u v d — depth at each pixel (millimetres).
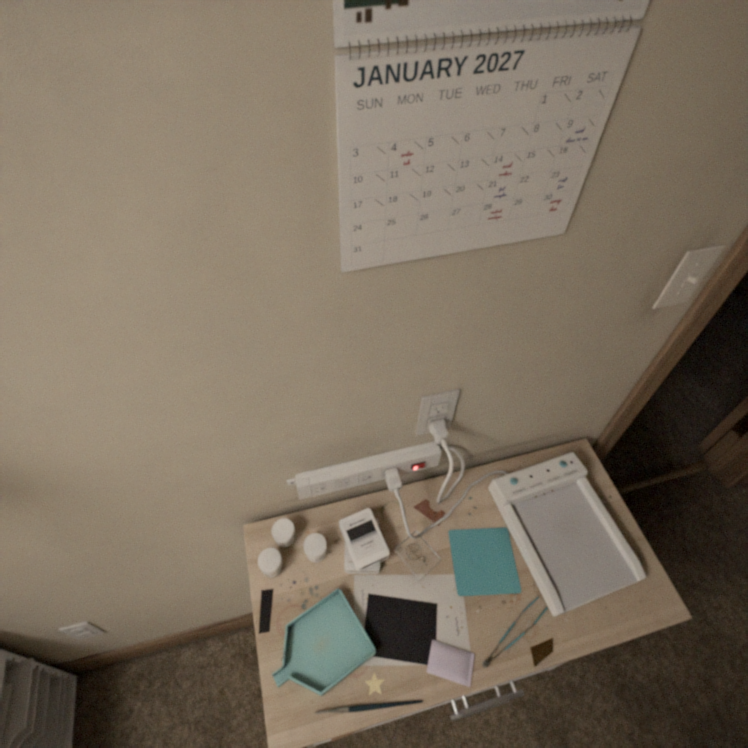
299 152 467
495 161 523
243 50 391
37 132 396
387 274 612
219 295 570
